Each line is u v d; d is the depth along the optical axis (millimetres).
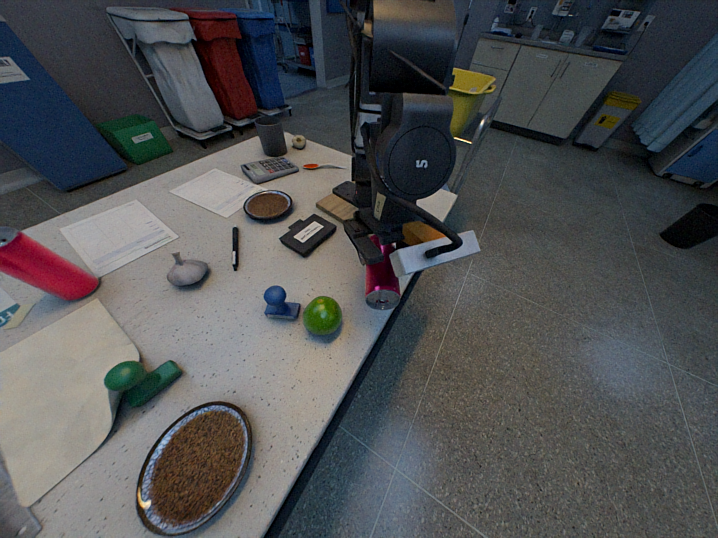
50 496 244
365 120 409
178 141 2220
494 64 2696
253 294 417
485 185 2155
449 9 171
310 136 2529
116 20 1570
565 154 2781
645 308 1378
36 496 241
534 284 1428
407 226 240
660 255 1706
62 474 253
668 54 2386
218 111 2132
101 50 1675
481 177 2247
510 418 953
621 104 2538
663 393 1068
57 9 1461
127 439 278
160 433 284
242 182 634
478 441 895
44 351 330
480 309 1280
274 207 552
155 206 546
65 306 375
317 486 779
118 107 1871
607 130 2729
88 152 1592
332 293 432
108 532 232
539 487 823
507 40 2509
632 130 2866
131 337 353
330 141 2489
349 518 738
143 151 1895
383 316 410
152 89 1931
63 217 500
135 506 244
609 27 2320
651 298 1432
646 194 2297
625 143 2968
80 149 1555
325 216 573
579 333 1234
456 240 161
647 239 1819
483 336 1178
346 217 553
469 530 742
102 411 292
